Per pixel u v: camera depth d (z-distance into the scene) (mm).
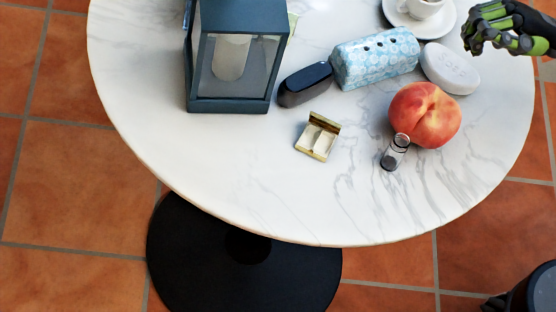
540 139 2229
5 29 2129
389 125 1265
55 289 1830
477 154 1265
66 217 1913
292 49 1305
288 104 1238
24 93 2050
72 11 2189
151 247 1894
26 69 2083
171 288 1853
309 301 1888
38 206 1915
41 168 1962
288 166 1204
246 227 1154
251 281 1872
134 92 1222
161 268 1872
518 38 1133
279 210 1168
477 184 1240
